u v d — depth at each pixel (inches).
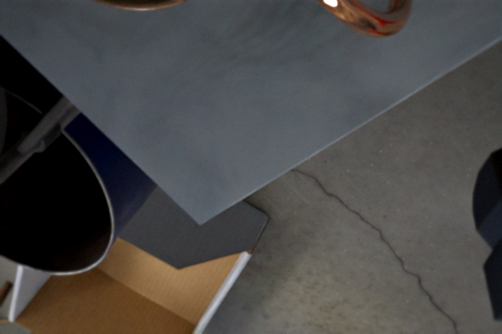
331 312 68.14
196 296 74.91
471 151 50.17
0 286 90.80
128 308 76.77
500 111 47.24
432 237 56.88
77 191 49.47
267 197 61.20
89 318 74.03
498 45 44.32
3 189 46.75
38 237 45.47
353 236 60.26
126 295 77.84
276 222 62.83
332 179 56.96
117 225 37.81
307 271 65.56
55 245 44.94
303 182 58.40
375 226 58.51
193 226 57.90
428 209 55.14
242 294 71.79
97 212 47.50
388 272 61.48
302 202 59.96
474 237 55.19
